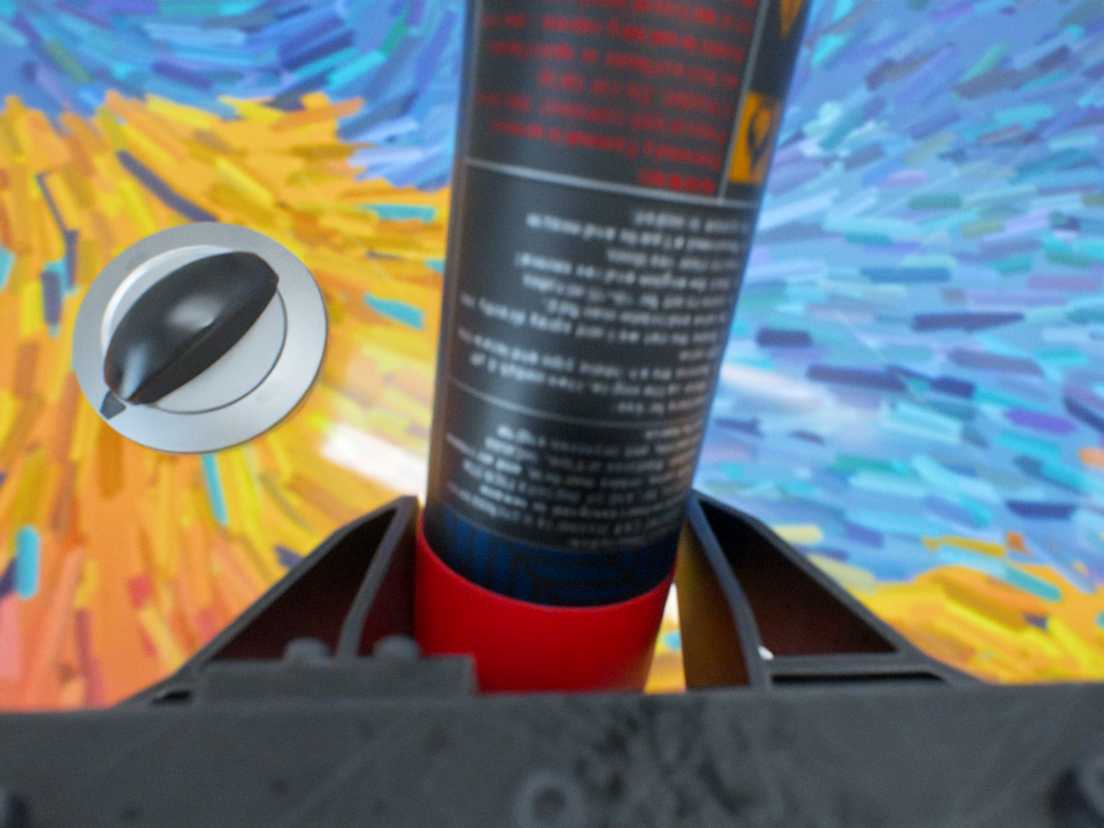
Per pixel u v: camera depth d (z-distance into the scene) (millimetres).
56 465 204
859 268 239
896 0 267
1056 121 260
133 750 51
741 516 110
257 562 202
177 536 202
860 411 228
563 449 88
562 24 72
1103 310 243
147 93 233
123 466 206
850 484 222
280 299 213
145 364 192
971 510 223
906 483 223
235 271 202
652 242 79
